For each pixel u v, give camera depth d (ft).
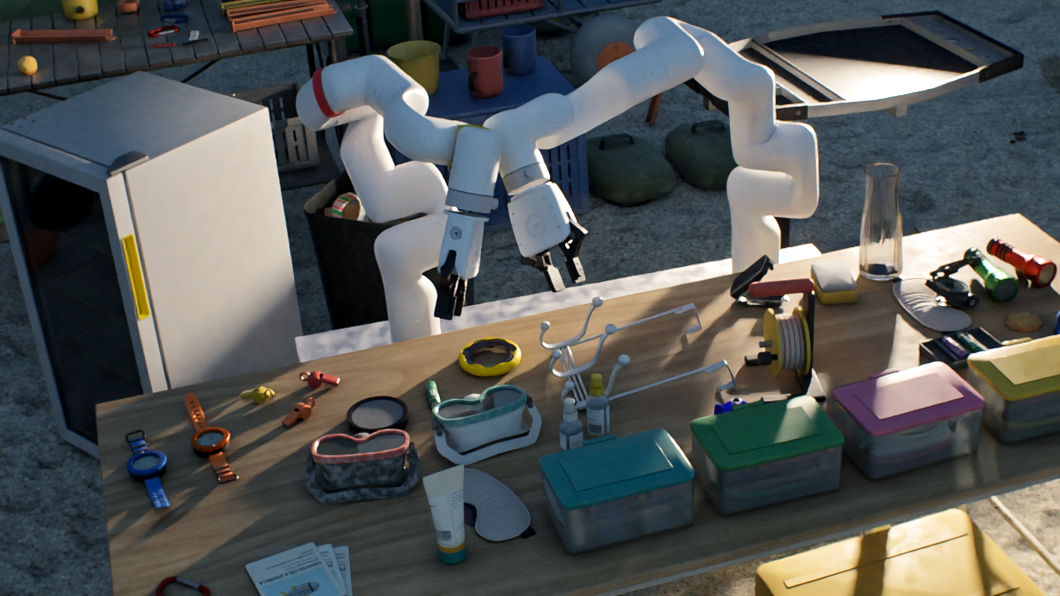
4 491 11.829
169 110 11.183
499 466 7.595
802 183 9.117
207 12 14.229
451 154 8.053
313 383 8.341
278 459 7.770
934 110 17.320
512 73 15.451
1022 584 8.949
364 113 9.013
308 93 8.739
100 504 11.603
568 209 8.242
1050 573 10.180
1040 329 8.397
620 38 17.872
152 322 10.784
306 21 13.778
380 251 8.921
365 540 7.135
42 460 12.182
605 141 16.042
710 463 7.500
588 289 10.271
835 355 8.304
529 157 8.227
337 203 12.210
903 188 15.572
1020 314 8.505
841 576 9.138
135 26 14.015
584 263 14.571
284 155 14.396
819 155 16.418
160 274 10.724
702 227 15.080
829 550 9.362
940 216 14.964
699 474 7.425
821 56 12.482
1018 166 15.868
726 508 7.172
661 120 17.544
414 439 7.854
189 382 11.221
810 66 12.296
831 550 9.361
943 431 7.412
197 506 7.453
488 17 18.170
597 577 6.792
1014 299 8.706
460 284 8.184
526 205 8.241
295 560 7.012
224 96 11.358
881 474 7.322
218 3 14.453
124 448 7.944
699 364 8.315
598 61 17.898
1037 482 7.426
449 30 19.434
